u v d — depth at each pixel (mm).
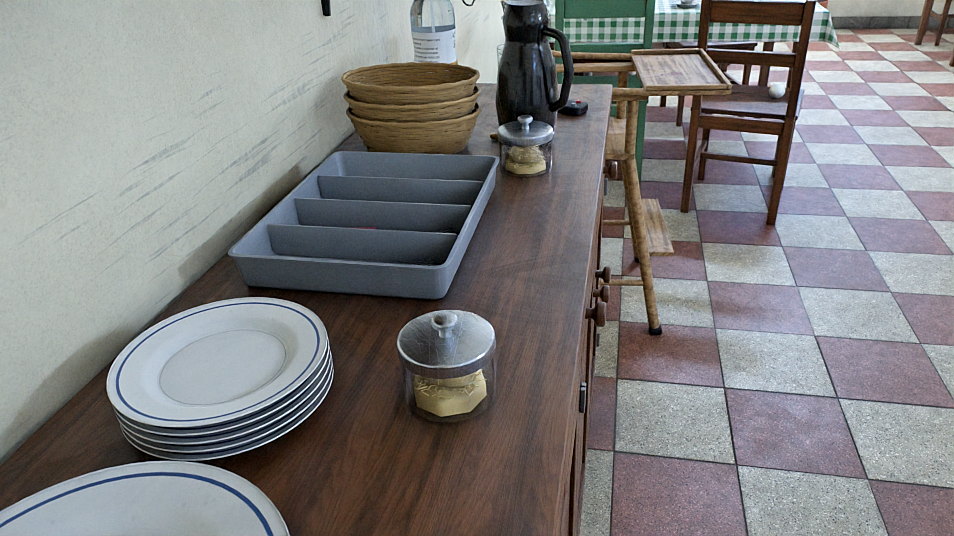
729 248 2691
